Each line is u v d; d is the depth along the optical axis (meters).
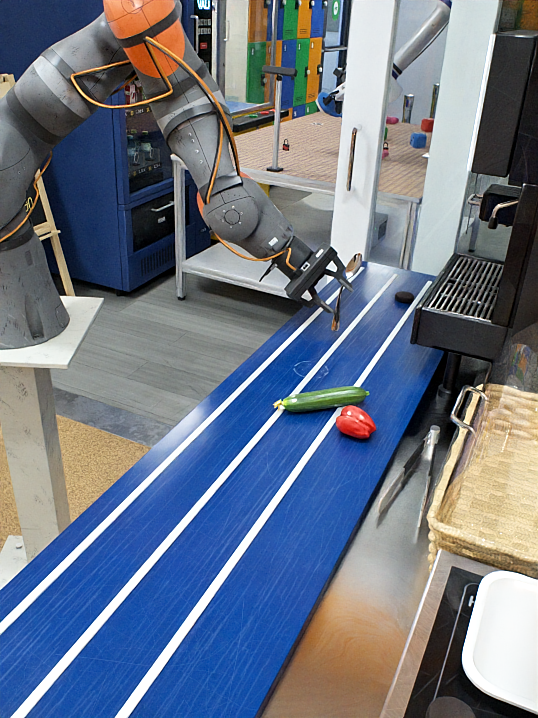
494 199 1.177
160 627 0.741
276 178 3.134
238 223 1.254
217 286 3.929
